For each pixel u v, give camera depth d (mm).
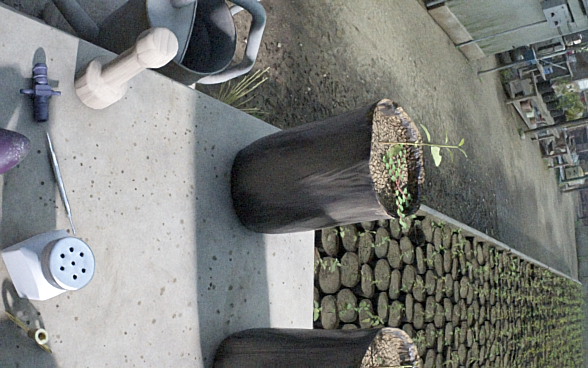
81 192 444
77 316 414
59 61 445
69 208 425
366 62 2628
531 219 5366
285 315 631
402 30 3147
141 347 460
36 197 406
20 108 405
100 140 470
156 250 499
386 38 2913
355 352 414
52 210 417
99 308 434
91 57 475
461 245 2757
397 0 3216
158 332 479
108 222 462
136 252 480
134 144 502
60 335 396
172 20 688
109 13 865
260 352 483
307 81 2150
